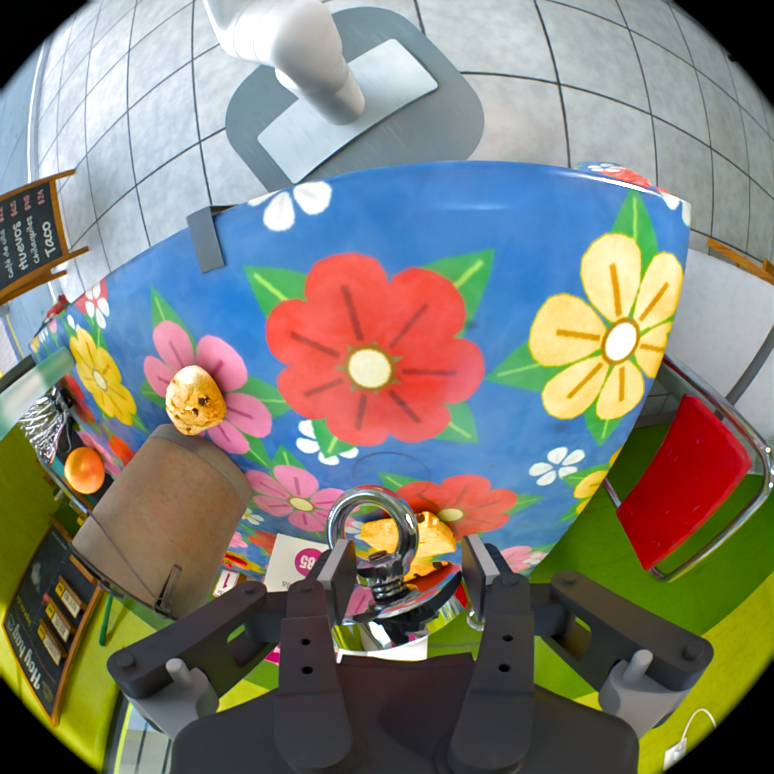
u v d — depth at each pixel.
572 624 0.051
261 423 0.189
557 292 0.113
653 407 0.958
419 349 0.142
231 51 0.116
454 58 0.406
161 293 0.137
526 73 0.390
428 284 0.122
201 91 0.462
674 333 0.431
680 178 0.406
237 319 0.143
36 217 0.435
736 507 0.406
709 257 0.327
